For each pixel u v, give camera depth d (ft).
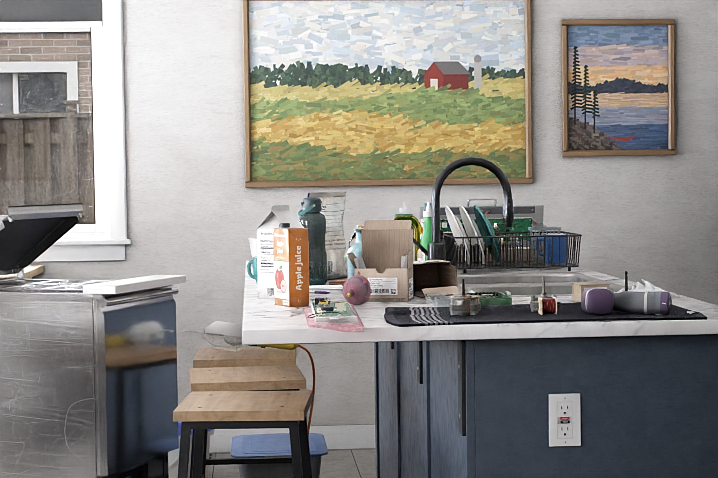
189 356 21.226
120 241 20.930
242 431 21.312
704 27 21.604
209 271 21.195
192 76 21.055
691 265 21.745
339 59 21.173
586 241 21.606
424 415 12.843
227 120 21.121
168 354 15.595
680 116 21.634
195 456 12.856
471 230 15.767
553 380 10.332
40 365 14.618
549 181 21.524
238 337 15.709
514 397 10.315
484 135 21.385
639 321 10.150
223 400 12.388
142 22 20.967
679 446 10.423
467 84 21.333
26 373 14.681
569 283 13.612
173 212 21.118
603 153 21.481
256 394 12.702
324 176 21.229
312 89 21.161
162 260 21.136
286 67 21.119
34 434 14.681
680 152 21.658
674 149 21.585
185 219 21.136
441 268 12.763
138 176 21.057
